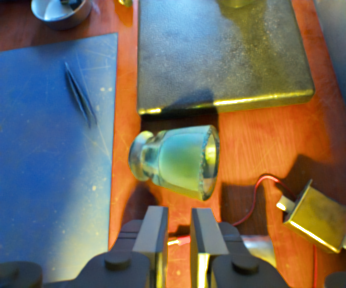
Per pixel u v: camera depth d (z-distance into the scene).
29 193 0.364
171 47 0.373
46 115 0.406
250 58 0.345
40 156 0.382
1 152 0.396
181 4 0.398
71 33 0.464
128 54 0.425
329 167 0.314
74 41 0.451
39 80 0.434
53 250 0.331
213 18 0.379
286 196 0.310
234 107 0.339
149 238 0.065
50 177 0.368
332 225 0.266
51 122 0.400
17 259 0.334
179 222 0.320
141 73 0.366
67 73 0.415
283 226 0.300
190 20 0.384
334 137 0.325
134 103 0.391
